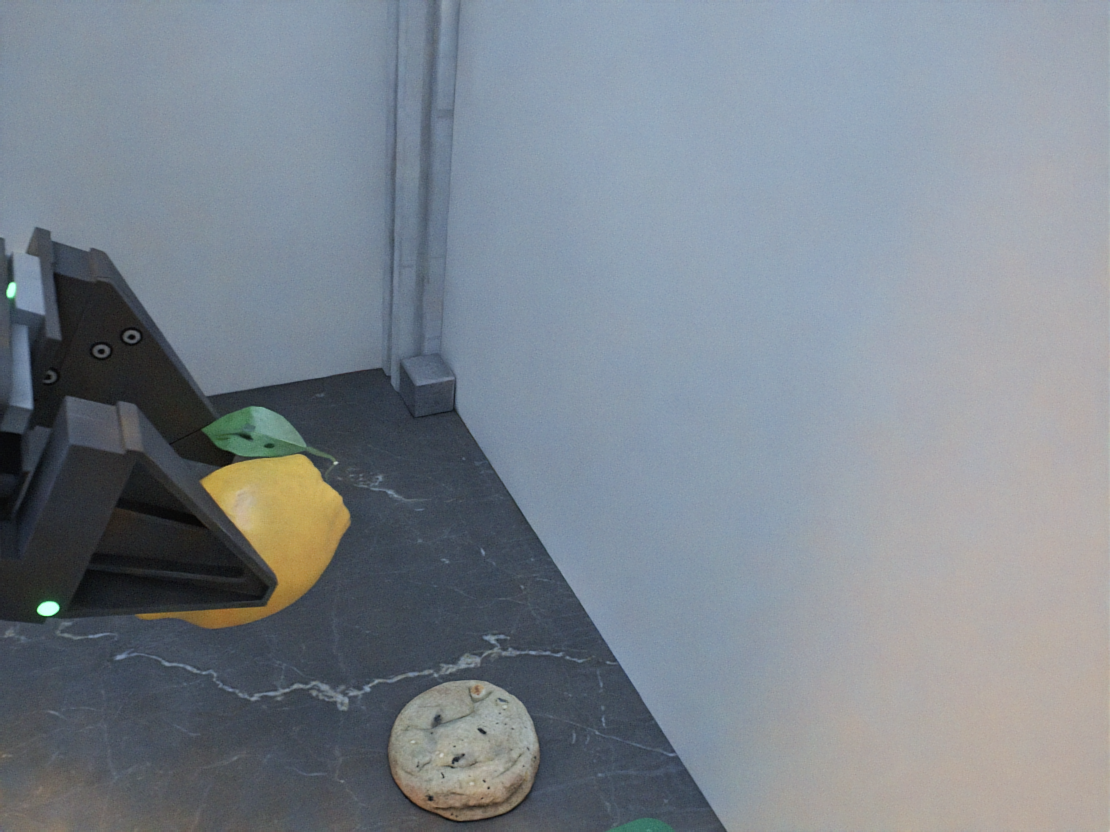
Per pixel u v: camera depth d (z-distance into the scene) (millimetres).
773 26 491
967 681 458
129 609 363
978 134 402
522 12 707
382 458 901
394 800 656
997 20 387
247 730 685
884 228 451
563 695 729
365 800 655
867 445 484
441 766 655
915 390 452
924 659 478
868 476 488
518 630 769
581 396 731
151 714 688
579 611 789
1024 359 401
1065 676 413
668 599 674
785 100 492
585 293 699
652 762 695
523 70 720
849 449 496
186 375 438
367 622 761
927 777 492
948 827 486
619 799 672
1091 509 389
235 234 865
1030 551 416
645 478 672
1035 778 436
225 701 700
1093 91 360
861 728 527
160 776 655
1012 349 405
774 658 582
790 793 593
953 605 456
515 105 740
